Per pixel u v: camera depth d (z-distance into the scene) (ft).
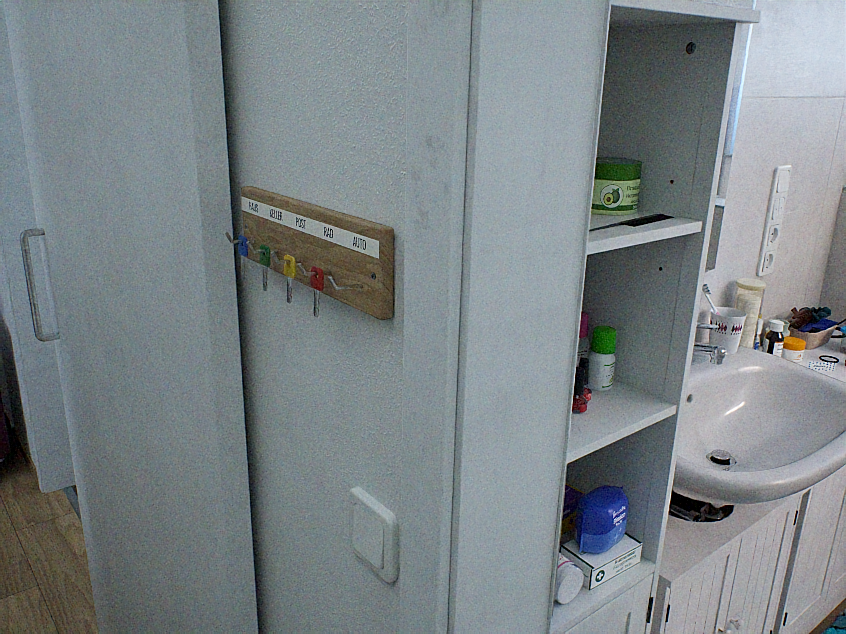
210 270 2.845
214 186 2.765
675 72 3.240
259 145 2.658
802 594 6.423
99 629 6.348
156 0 2.707
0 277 8.378
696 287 3.354
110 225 3.746
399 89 1.954
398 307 2.147
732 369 5.544
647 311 3.591
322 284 2.269
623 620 3.818
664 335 3.539
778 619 6.222
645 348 3.641
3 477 9.076
